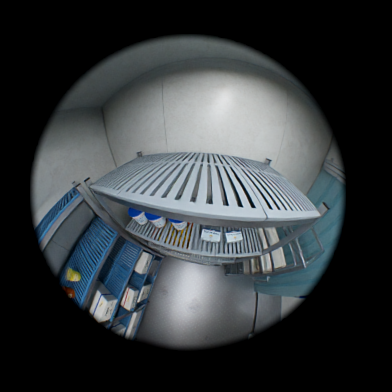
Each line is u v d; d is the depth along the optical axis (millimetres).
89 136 292
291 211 81
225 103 254
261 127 269
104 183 205
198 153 440
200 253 344
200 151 481
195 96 261
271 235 577
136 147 536
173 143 480
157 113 354
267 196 125
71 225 209
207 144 442
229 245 359
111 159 624
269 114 193
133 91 223
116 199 168
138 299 368
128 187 168
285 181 183
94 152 404
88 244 258
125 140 502
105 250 281
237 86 157
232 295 574
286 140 230
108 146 538
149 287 649
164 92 253
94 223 439
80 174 312
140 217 429
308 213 59
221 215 103
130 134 464
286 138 222
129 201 141
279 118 173
